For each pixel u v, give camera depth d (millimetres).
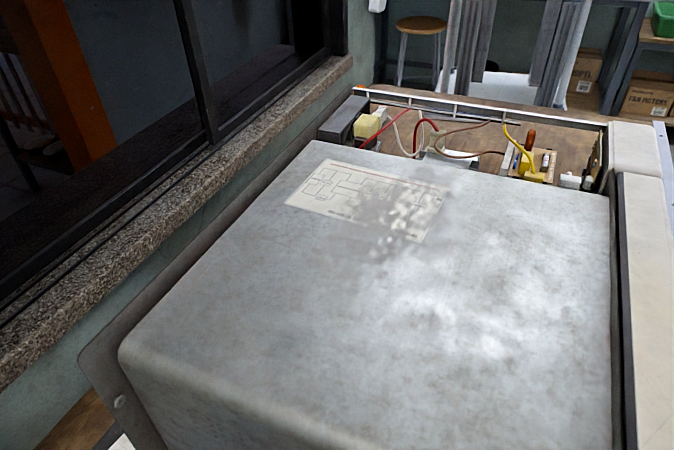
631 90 2696
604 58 2969
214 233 390
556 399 265
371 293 331
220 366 289
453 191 424
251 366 288
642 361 268
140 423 359
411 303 323
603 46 2932
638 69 2929
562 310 314
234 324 314
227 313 322
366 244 371
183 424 332
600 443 245
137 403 349
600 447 243
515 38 3111
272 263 359
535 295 325
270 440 281
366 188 431
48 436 568
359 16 1163
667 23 2414
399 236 377
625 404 252
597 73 2784
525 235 374
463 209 403
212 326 314
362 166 462
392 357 290
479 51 1630
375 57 3418
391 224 390
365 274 346
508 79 2041
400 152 1056
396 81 3137
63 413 588
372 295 330
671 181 925
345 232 383
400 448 246
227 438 311
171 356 296
